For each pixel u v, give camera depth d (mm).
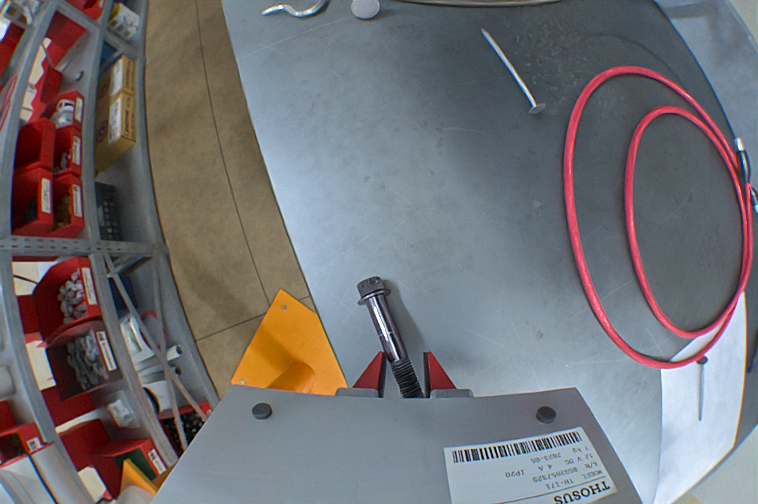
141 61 1151
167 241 1166
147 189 1114
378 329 135
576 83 134
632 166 126
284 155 156
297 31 154
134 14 1086
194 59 1149
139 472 301
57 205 753
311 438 70
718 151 117
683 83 119
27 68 402
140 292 1119
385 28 147
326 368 1074
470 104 143
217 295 1137
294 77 154
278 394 87
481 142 143
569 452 56
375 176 150
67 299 738
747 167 98
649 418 131
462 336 146
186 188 1151
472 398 82
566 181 133
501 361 144
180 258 1159
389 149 149
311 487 55
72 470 382
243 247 1117
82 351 736
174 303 1100
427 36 144
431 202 147
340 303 153
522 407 75
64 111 674
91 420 754
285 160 156
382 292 136
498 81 141
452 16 142
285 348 1091
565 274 139
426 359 134
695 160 122
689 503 825
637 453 131
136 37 1142
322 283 154
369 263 151
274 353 1098
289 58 155
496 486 52
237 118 1115
